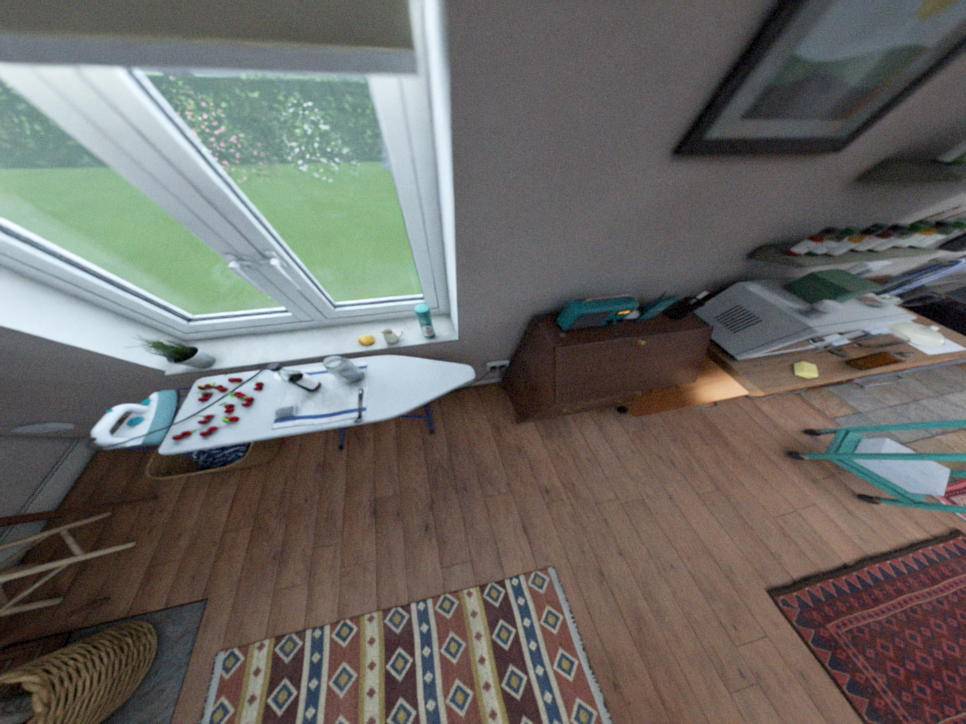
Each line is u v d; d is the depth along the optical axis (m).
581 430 1.631
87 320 0.722
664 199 0.572
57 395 0.924
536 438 1.589
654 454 1.541
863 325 0.769
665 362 0.971
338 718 0.894
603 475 1.454
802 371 0.922
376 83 0.422
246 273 0.740
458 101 0.351
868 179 0.599
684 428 1.658
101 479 1.378
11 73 0.351
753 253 0.835
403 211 0.645
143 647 0.963
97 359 0.762
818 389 1.891
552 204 0.533
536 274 0.748
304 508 1.312
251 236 0.636
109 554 1.174
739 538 1.273
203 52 0.309
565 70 0.340
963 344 1.072
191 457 1.310
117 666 0.877
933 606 1.122
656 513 1.336
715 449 1.570
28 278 0.632
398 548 1.214
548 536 1.259
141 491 1.345
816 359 0.994
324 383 0.897
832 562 1.219
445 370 0.949
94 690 0.813
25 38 0.280
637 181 0.517
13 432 1.177
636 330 0.923
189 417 0.792
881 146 0.541
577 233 0.623
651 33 0.322
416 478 1.420
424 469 1.452
